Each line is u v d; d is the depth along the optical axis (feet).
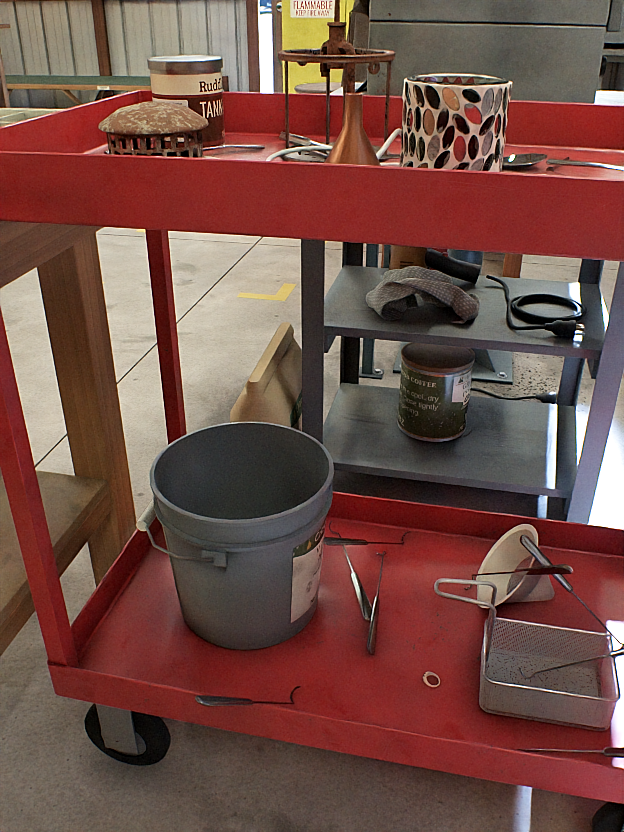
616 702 3.123
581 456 4.503
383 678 3.242
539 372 7.170
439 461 5.085
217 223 1.988
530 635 3.274
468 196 1.814
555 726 3.022
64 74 19.652
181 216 2.000
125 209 2.025
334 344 7.726
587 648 3.240
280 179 1.894
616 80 16.734
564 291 5.142
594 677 3.224
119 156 1.957
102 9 18.527
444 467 5.021
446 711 3.090
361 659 3.335
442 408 5.174
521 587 3.445
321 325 4.461
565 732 2.996
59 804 3.328
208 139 2.964
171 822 3.261
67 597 4.492
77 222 2.075
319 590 3.723
